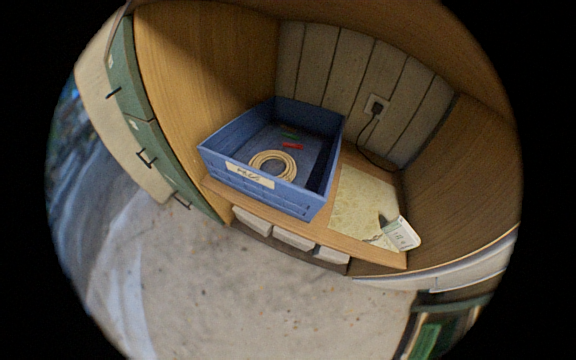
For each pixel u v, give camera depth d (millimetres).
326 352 279
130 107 155
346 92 406
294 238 519
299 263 598
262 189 276
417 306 322
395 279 273
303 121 532
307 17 204
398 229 255
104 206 514
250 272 548
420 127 337
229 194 335
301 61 380
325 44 299
